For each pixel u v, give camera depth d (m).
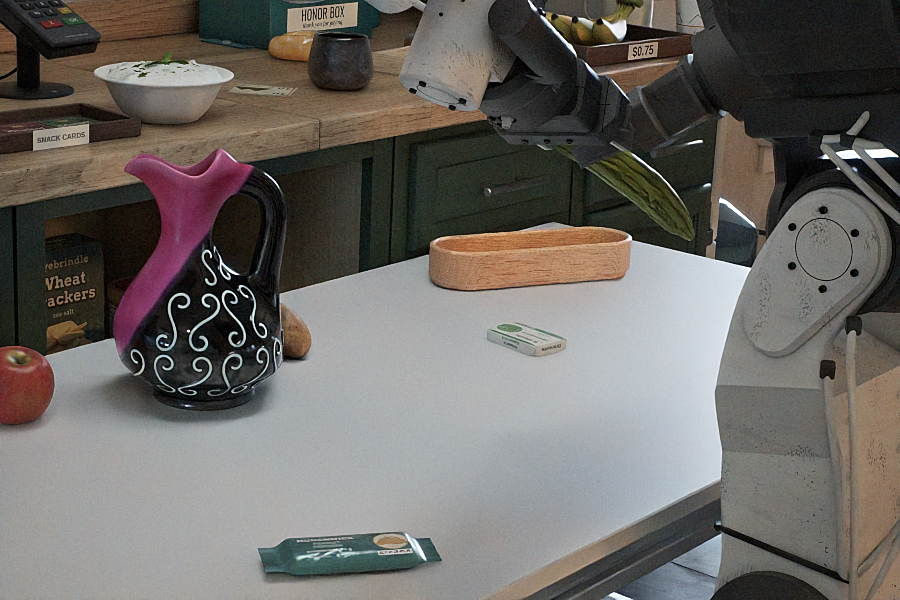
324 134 2.151
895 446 1.462
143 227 2.673
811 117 1.340
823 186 1.342
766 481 1.441
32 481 1.512
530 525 1.472
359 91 2.335
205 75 2.067
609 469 1.599
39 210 1.921
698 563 3.155
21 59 2.207
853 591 1.385
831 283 1.327
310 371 1.818
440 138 2.404
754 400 1.407
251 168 1.686
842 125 1.325
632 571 1.523
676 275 2.233
